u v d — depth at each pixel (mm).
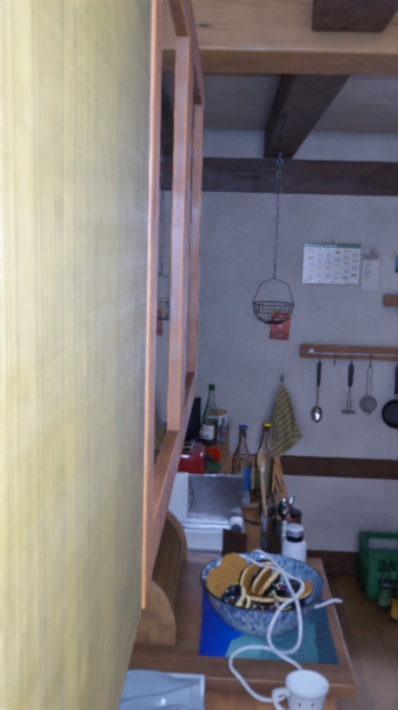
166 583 1609
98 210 302
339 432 3876
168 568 1673
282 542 1874
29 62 194
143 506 522
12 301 187
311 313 3782
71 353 260
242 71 1665
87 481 300
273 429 3816
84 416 288
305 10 1471
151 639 1514
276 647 1518
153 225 499
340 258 3723
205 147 3673
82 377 281
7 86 176
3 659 190
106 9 304
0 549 184
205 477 2128
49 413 230
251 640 1542
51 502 237
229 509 2140
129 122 382
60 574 255
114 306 354
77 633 290
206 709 1356
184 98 811
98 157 298
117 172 348
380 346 3792
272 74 2439
